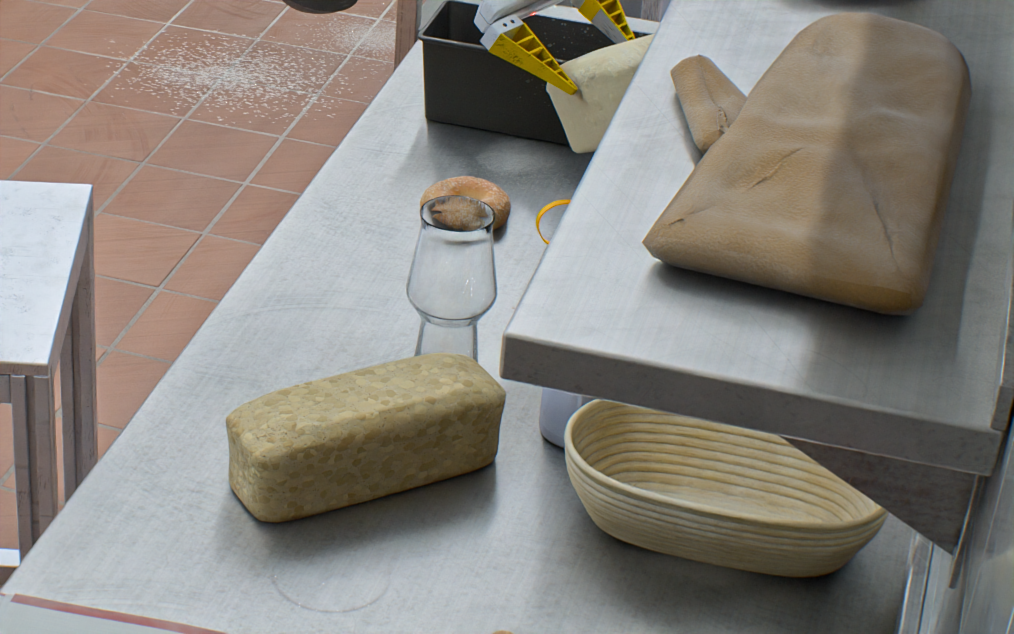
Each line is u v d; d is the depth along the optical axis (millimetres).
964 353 1019
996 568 853
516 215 2067
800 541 1518
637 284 1073
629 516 1560
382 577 1565
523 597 1547
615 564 1583
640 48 1786
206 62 4443
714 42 1344
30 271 2322
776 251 1061
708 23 1371
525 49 1895
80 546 1589
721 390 1001
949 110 1217
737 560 1555
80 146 4090
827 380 996
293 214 2058
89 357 2569
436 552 1594
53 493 2239
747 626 1517
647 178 1176
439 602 1540
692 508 1528
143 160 4047
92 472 1674
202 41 4536
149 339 3487
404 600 1542
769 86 1233
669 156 1201
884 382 995
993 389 990
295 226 2037
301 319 1888
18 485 2232
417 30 4068
